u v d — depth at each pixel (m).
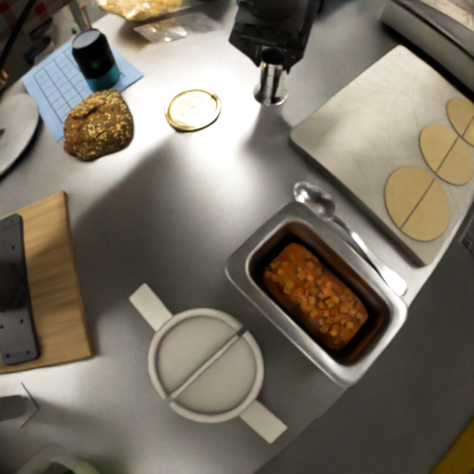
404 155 0.404
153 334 0.348
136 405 0.321
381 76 0.451
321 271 0.323
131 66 0.471
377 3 0.558
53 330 0.332
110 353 0.339
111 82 0.439
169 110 0.442
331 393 0.329
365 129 0.415
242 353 0.340
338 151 0.403
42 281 0.350
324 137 0.409
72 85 0.462
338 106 0.427
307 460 1.042
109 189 0.403
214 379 0.331
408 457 1.022
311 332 0.318
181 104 0.444
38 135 0.434
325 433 1.080
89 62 0.380
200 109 0.440
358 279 0.316
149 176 0.409
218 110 0.436
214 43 0.490
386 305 0.301
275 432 0.305
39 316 0.336
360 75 0.449
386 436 1.063
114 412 0.317
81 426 0.307
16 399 0.295
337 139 0.409
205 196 0.400
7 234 0.358
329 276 0.328
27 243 0.365
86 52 0.363
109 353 0.339
